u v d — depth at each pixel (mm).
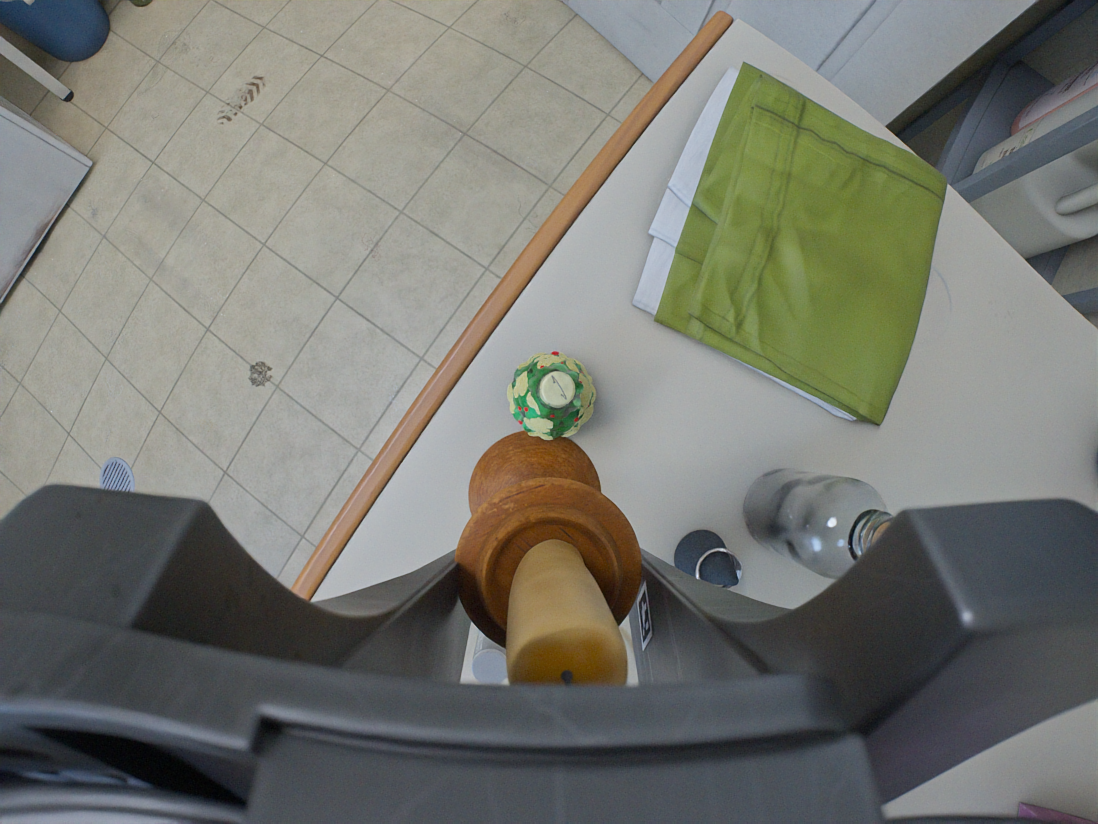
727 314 248
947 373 264
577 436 257
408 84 1169
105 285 1132
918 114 901
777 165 238
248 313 1143
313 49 1165
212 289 1142
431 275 1158
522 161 1171
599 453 257
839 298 237
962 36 526
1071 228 554
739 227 237
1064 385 267
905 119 936
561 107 1178
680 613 88
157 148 1145
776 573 258
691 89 264
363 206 1158
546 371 209
